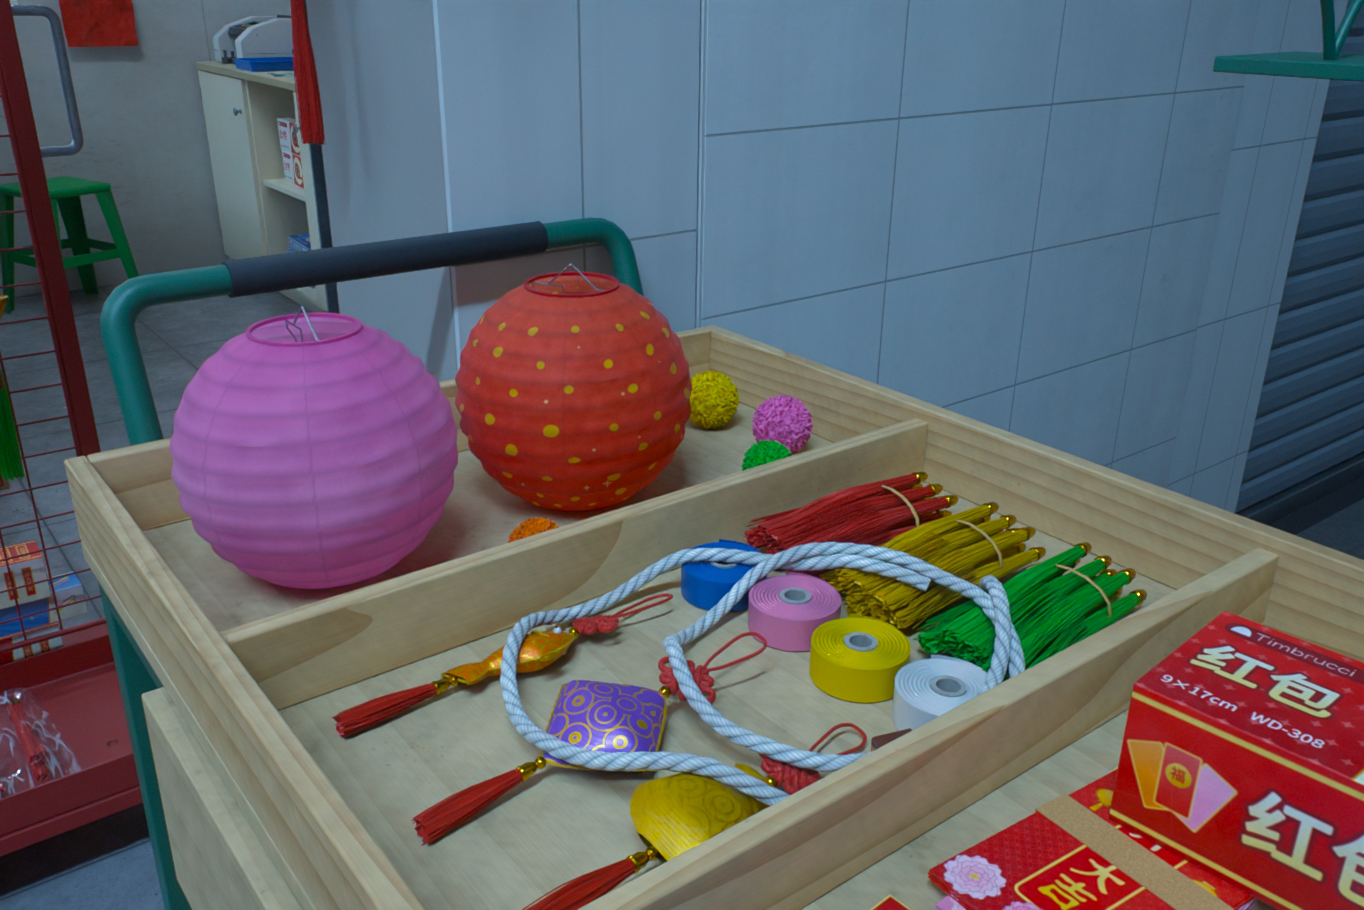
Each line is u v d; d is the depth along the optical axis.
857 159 1.367
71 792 1.518
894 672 0.679
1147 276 1.842
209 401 0.725
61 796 1.511
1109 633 0.654
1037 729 0.617
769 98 1.256
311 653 0.669
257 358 0.730
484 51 1.044
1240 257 2.020
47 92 4.211
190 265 4.699
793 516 0.836
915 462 0.967
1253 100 1.883
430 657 0.723
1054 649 0.692
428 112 1.055
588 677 0.704
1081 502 0.859
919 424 0.957
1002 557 0.823
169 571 0.688
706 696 0.687
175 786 0.694
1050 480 0.877
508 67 1.063
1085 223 1.693
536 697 0.684
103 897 1.557
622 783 0.612
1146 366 1.928
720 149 1.236
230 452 0.711
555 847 0.567
